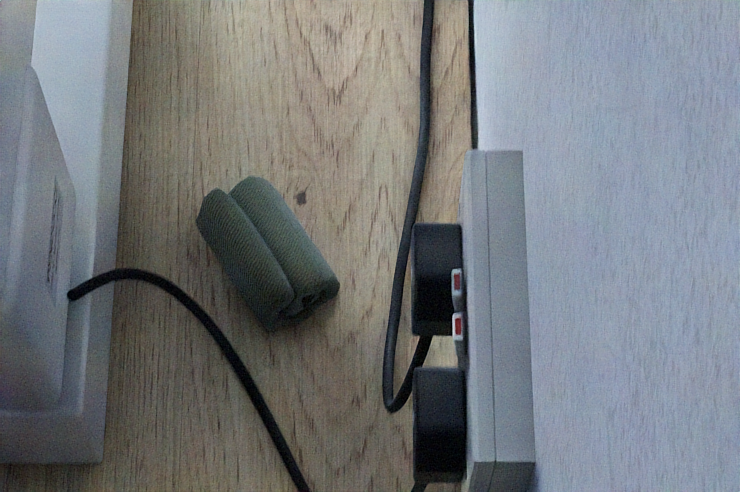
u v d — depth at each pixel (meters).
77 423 0.902
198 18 1.095
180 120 1.064
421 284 0.789
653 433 0.436
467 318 0.760
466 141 1.060
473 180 0.776
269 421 0.977
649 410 0.442
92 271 0.928
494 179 0.776
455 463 0.771
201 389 0.992
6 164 0.772
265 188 1.001
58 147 0.877
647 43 0.447
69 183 0.911
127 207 1.039
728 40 0.350
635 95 0.466
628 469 0.476
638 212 0.460
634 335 0.466
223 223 0.983
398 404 0.940
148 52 1.084
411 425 0.983
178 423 0.983
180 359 0.999
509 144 0.849
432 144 1.059
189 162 1.052
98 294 0.947
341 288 1.018
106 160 0.976
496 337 0.745
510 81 0.845
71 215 0.918
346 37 1.090
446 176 1.050
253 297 0.977
